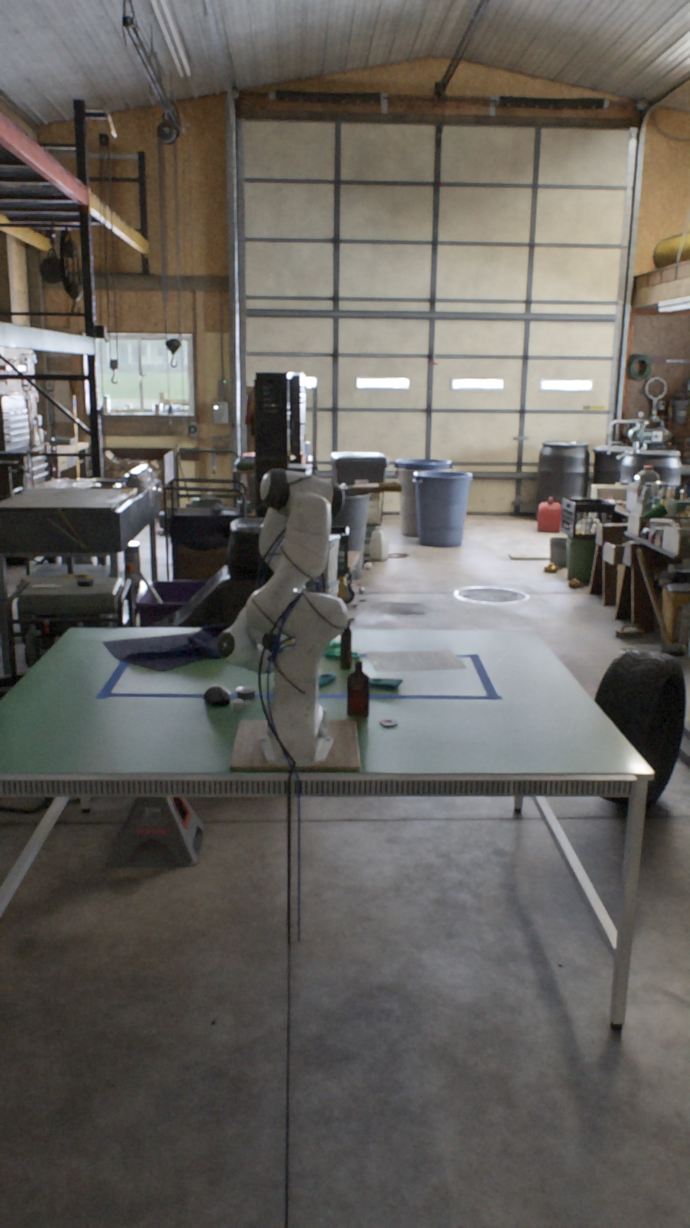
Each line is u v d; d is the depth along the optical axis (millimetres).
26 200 7711
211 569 7041
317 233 10552
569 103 10292
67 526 4982
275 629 2308
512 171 10492
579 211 10623
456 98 10340
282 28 8648
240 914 2963
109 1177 1993
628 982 2653
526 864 3285
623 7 8251
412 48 9854
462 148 10413
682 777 4013
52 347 6316
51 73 8760
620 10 8321
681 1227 1891
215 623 4073
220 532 6416
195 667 3040
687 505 7151
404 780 2229
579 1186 1984
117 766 2275
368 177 10438
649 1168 2031
